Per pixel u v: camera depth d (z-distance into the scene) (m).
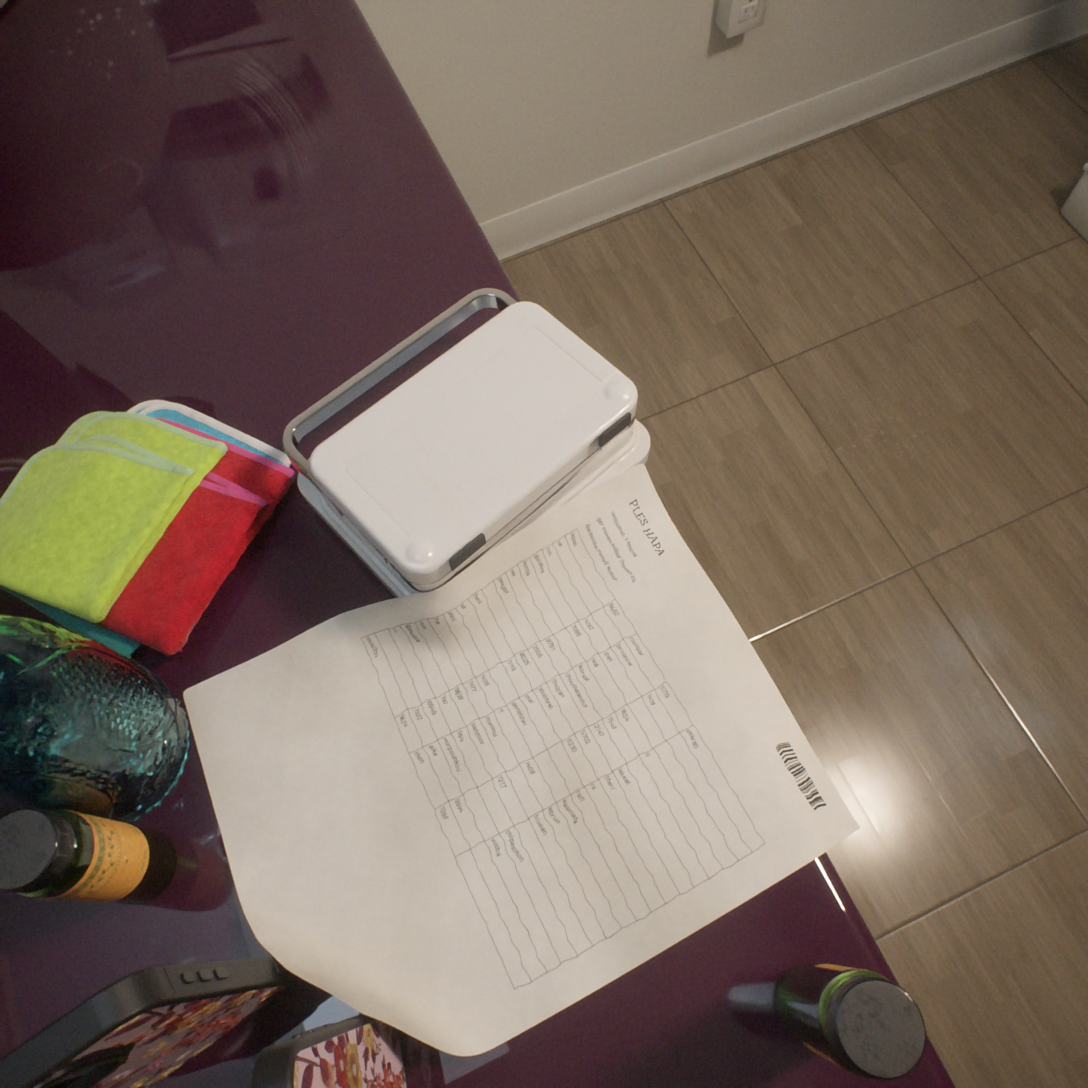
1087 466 1.501
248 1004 0.363
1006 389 1.572
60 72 0.659
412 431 0.441
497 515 0.420
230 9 0.679
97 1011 0.259
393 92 0.631
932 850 1.264
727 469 1.536
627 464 0.475
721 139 1.741
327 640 0.452
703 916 0.397
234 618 0.470
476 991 0.389
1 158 0.624
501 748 0.432
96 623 0.458
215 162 0.611
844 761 1.322
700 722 0.432
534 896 0.404
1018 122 1.835
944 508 1.483
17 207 0.604
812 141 1.844
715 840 0.410
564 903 0.402
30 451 0.521
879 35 1.691
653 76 1.545
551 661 0.449
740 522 1.493
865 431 1.552
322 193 0.594
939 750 1.321
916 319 1.645
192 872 0.418
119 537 0.467
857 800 1.298
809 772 0.429
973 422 1.548
